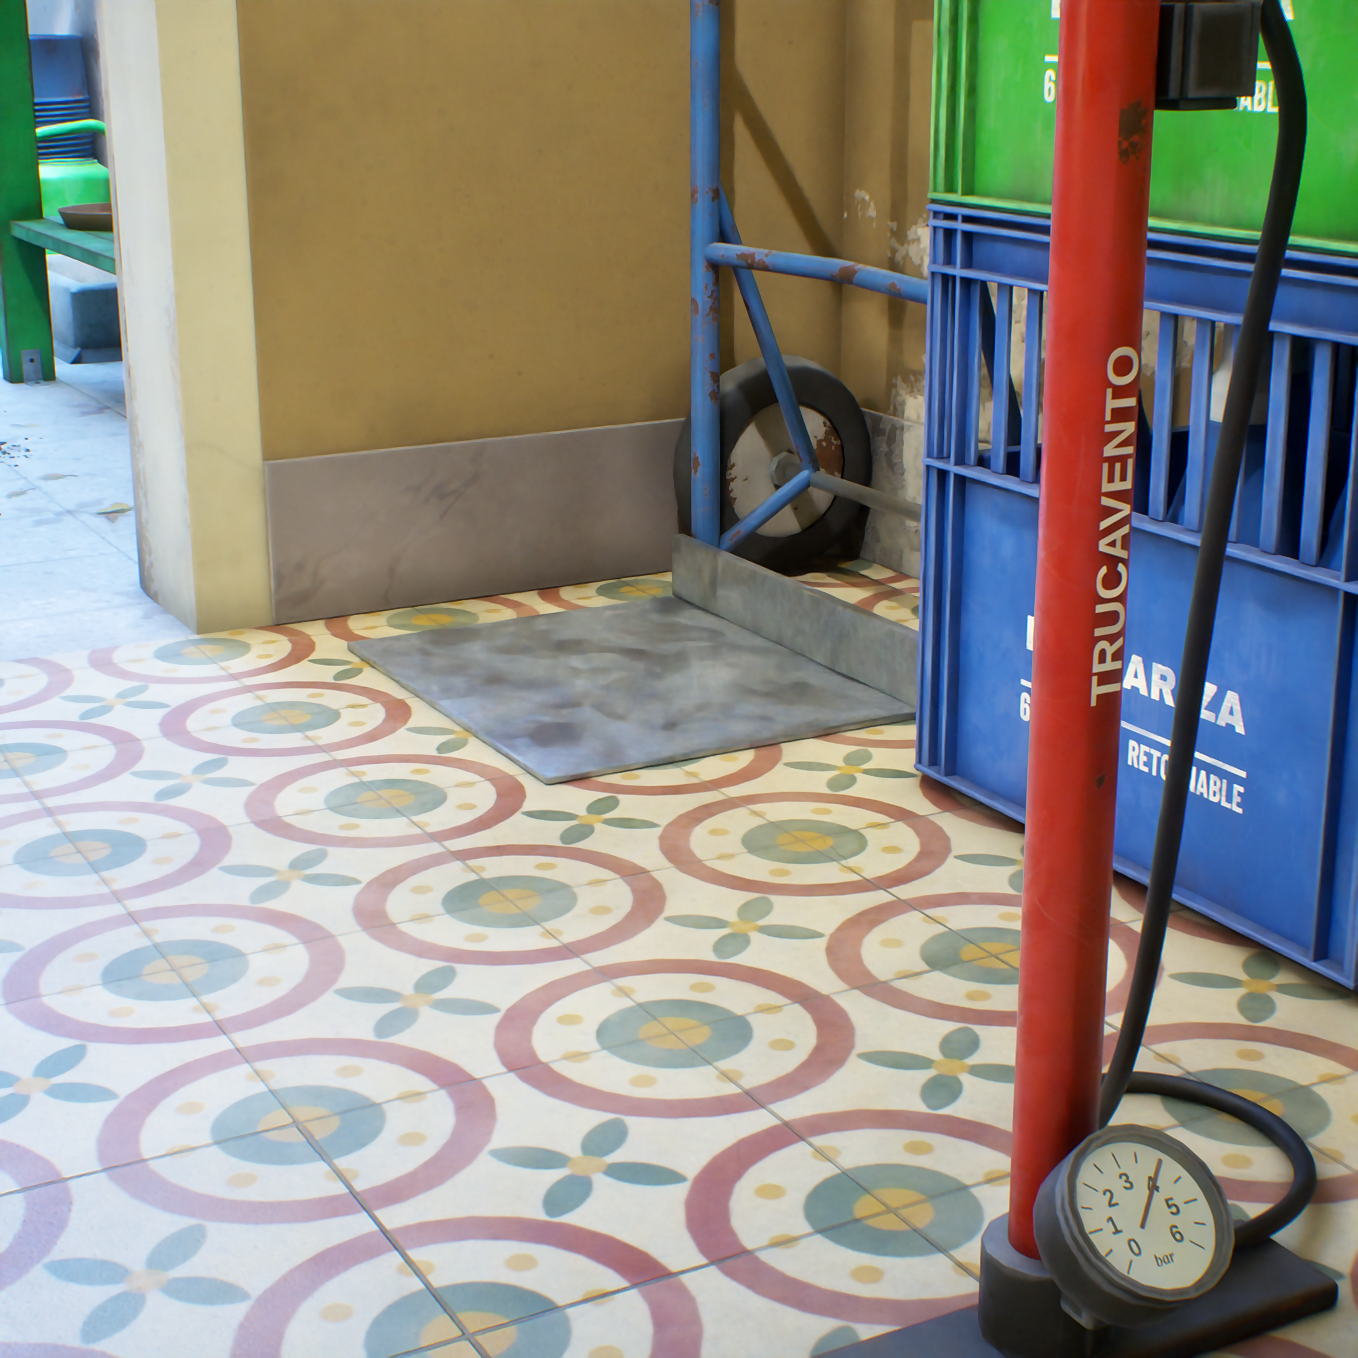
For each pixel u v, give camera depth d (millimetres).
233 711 1670
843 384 2025
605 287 1968
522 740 1582
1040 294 1332
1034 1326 842
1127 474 762
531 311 1940
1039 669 788
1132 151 730
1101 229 736
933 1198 988
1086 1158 812
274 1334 891
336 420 1881
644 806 1469
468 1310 906
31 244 3069
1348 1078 1095
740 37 1970
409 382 1903
